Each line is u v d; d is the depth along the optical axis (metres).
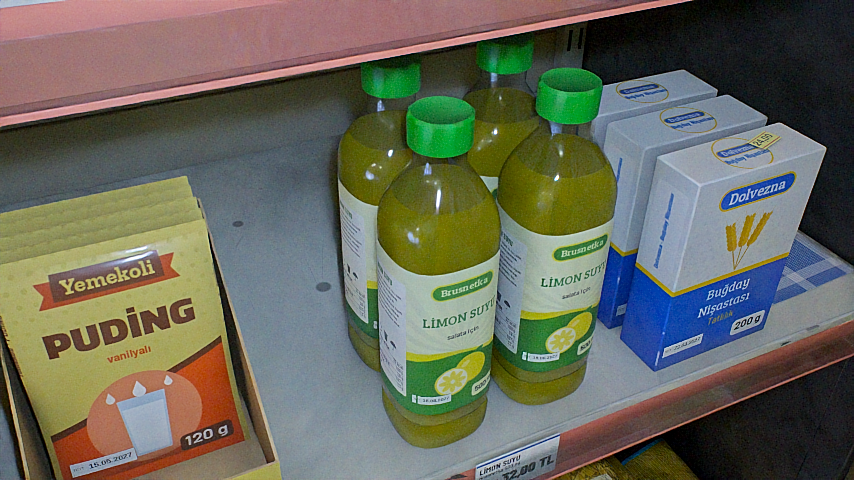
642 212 0.528
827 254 0.659
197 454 0.487
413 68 0.437
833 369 0.702
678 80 0.575
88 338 0.424
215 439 0.487
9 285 0.401
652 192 0.502
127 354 0.436
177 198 0.457
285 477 0.478
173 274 0.430
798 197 0.514
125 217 0.436
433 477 0.476
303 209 0.707
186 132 0.761
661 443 0.910
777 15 0.662
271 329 0.582
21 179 0.718
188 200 0.446
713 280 0.522
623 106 0.542
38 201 0.712
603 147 0.549
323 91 0.801
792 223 0.528
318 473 0.481
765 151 0.496
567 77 0.426
